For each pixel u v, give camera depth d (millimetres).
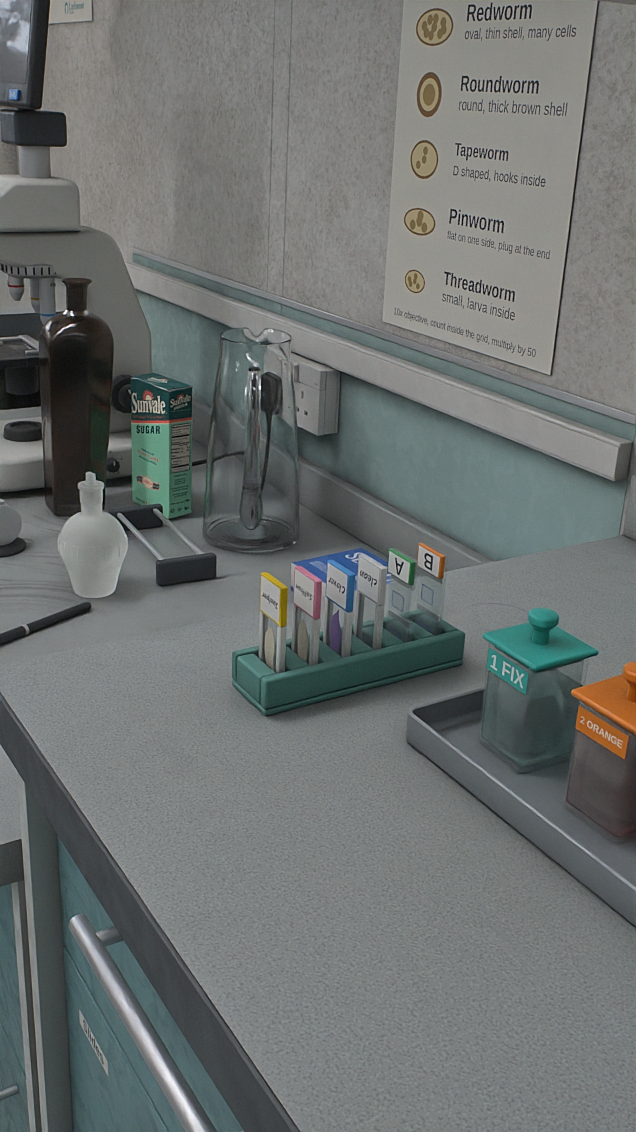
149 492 1498
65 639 1153
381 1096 446
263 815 617
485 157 1153
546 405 1140
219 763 663
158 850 584
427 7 1191
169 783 641
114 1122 808
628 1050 474
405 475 1373
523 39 1079
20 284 1521
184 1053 648
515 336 1159
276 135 1498
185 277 1807
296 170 1470
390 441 1388
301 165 1458
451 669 787
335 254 1425
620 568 978
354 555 1311
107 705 718
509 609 887
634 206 1001
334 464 1510
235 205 1627
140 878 562
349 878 570
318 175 1428
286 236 1520
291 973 507
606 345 1057
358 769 664
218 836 597
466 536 1289
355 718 718
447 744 654
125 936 572
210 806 622
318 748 683
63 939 846
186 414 1447
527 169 1104
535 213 1105
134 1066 740
